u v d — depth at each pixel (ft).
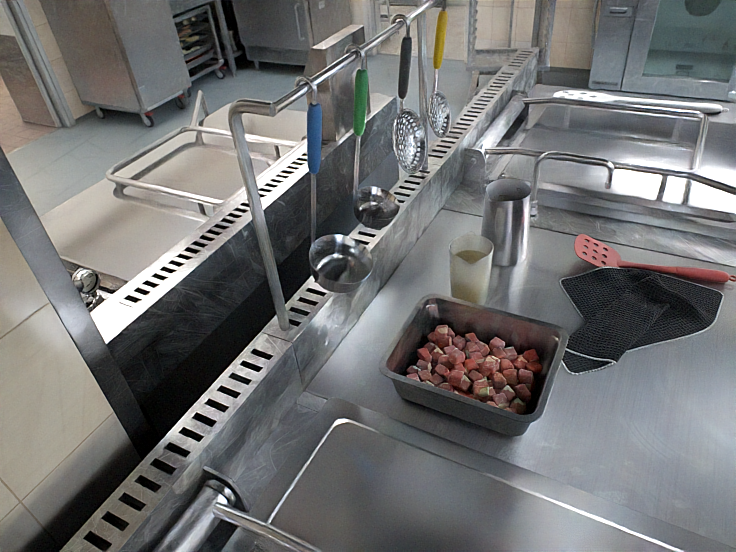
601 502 3.063
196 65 18.263
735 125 6.180
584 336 4.075
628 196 5.273
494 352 3.910
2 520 2.925
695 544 2.855
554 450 3.449
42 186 13.265
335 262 3.776
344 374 4.063
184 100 16.912
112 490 3.565
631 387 3.769
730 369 3.820
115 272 4.881
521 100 6.809
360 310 4.515
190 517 2.940
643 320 4.147
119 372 3.371
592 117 6.630
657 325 4.175
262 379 3.460
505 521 2.964
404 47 3.714
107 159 14.133
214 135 6.960
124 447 3.567
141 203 5.784
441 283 4.764
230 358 5.138
